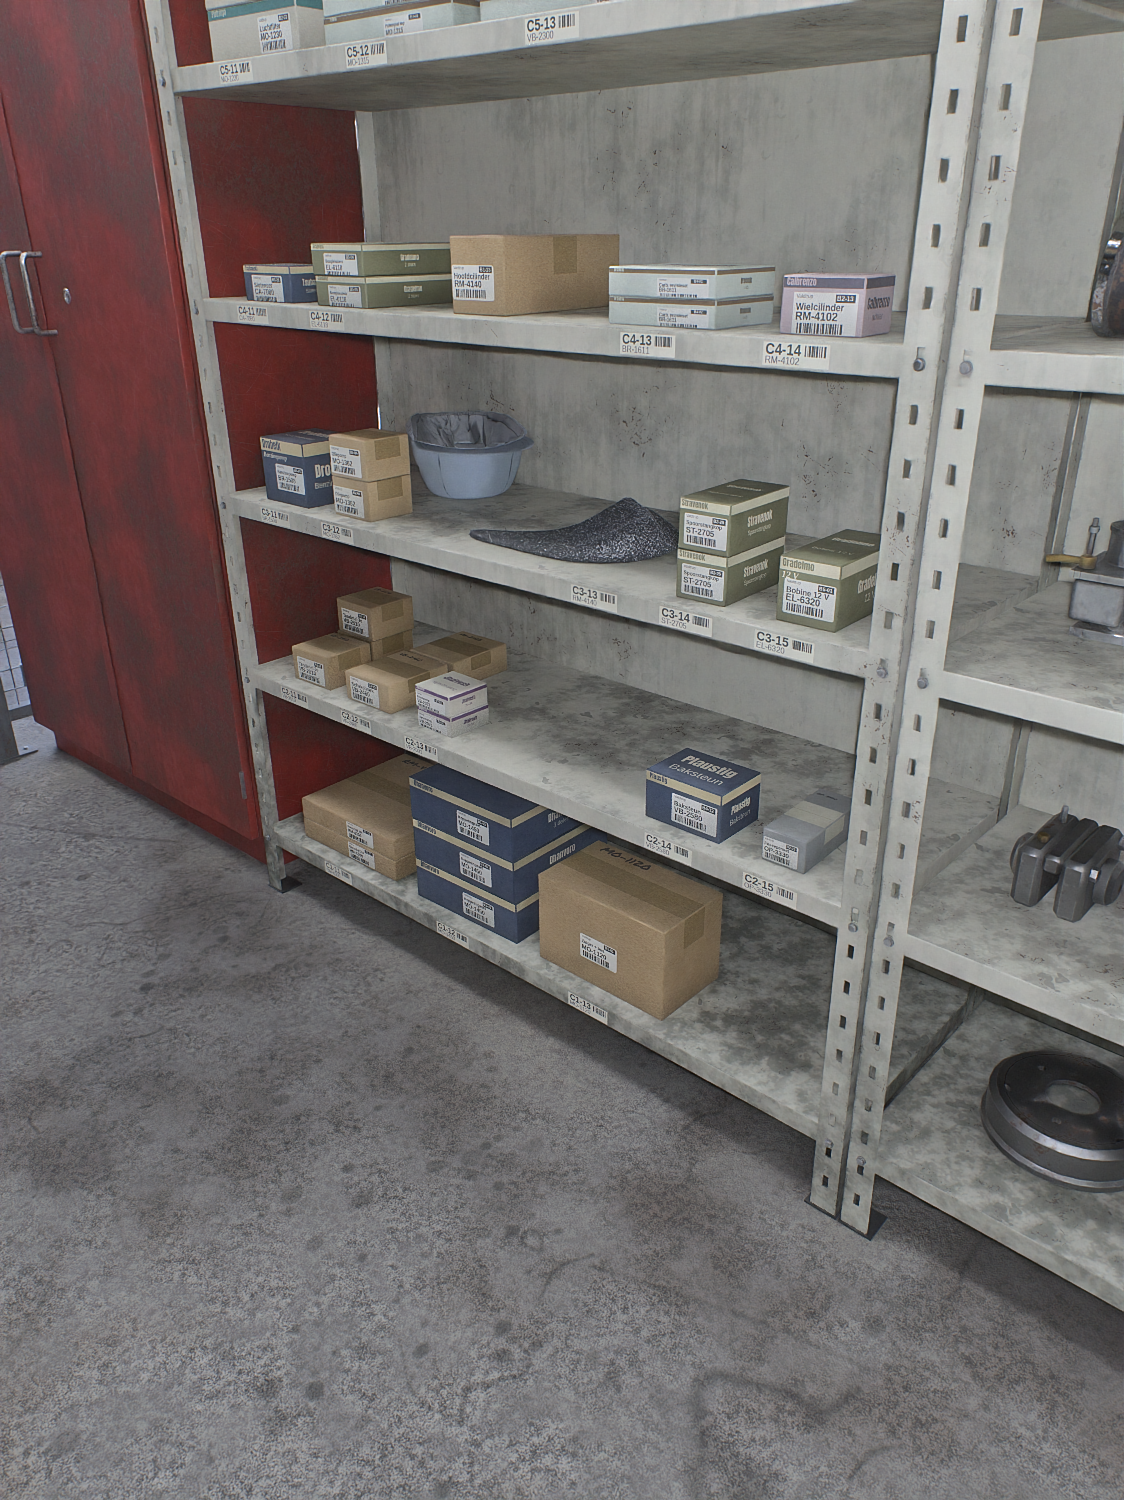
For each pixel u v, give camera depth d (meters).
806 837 1.367
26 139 1.941
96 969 1.976
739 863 1.400
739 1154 1.571
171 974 1.960
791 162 1.470
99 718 2.502
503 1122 1.630
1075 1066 1.461
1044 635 1.223
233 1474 1.183
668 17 1.109
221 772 2.207
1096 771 1.456
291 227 1.923
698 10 1.087
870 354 1.079
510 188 1.782
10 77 1.912
